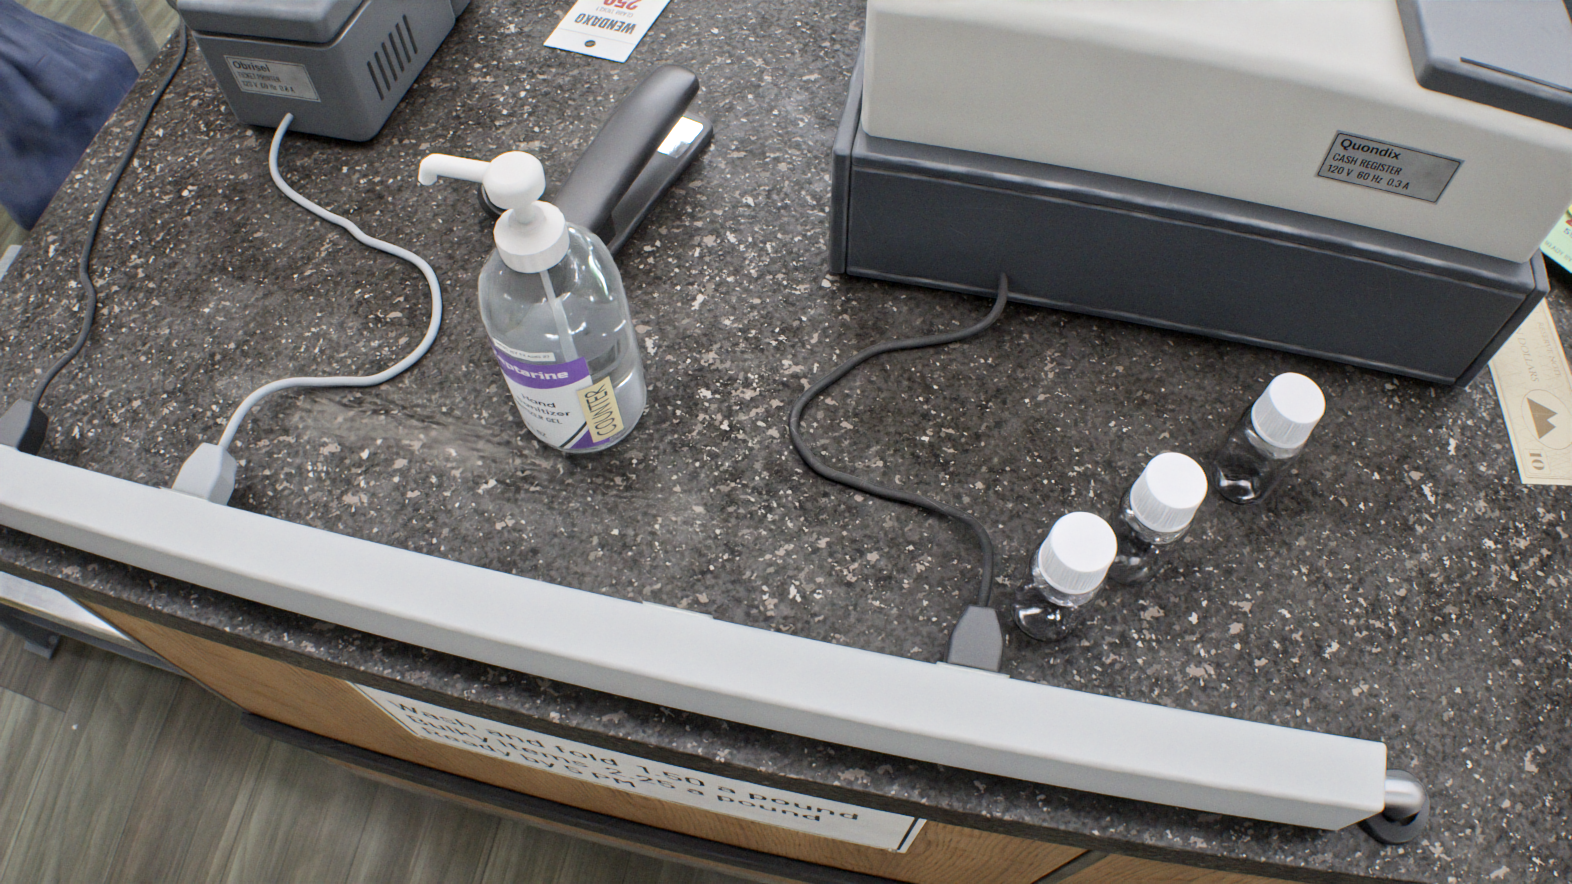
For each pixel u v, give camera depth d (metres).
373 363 0.638
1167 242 0.562
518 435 0.611
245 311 0.661
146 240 0.696
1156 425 0.602
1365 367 0.618
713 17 0.777
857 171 0.569
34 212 1.772
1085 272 0.599
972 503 0.583
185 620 0.562
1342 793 0.450
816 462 0.591
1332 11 0.477
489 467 0.601
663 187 0.686
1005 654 0.542
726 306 0.649
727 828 0.954
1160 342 0.629
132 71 1.813
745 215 0.682
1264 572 0.558
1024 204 0.563
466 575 0.515
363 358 0.640
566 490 0.593
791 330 0.639
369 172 0.714
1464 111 0.451
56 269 0.688
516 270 0.486
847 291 0.652
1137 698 0.528
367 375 0.634
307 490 0.598
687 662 0.492
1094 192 0.544
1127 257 0.580
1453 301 0.540
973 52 0.499
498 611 0.505
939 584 0.561
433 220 0.690
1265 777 0.456
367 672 0.546
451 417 0.618
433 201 0.698
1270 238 0.541
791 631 0.552
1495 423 0.597
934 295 0.649
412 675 0.545
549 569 0.571
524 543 0.579
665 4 0.783
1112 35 0.473
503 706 0.536
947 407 0.612
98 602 0.598
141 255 0.689
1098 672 0.536
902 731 0.476
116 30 0.951
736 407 0.615
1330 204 0.525
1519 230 0.500
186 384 0.636
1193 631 0.544
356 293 0.664
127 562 0.572
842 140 0.563
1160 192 0.542
